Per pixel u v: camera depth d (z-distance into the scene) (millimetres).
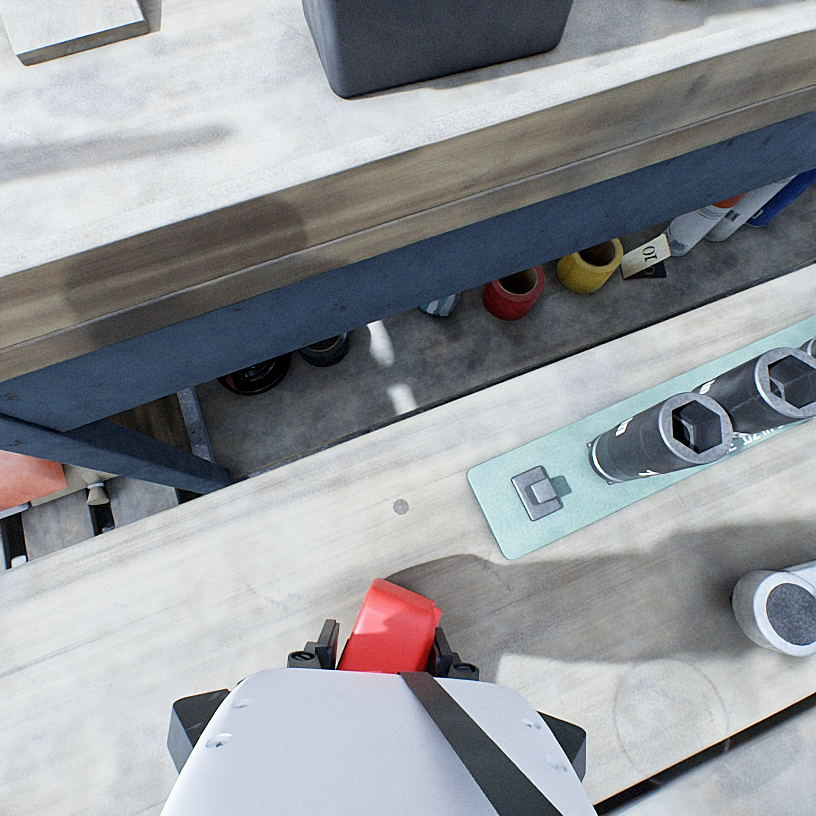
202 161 279
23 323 231
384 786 89
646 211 411
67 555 271
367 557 272
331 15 244
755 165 408
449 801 86
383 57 273
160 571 269
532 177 279
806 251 927
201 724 138
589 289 881
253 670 255
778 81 281
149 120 288
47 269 206
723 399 229
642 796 242
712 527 277
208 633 260
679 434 228
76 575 268
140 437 517
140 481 949
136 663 255
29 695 251
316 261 275
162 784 239
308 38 309
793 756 244
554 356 860
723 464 288
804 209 956
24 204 270
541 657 257
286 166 217
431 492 283
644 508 281
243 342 359
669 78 243
